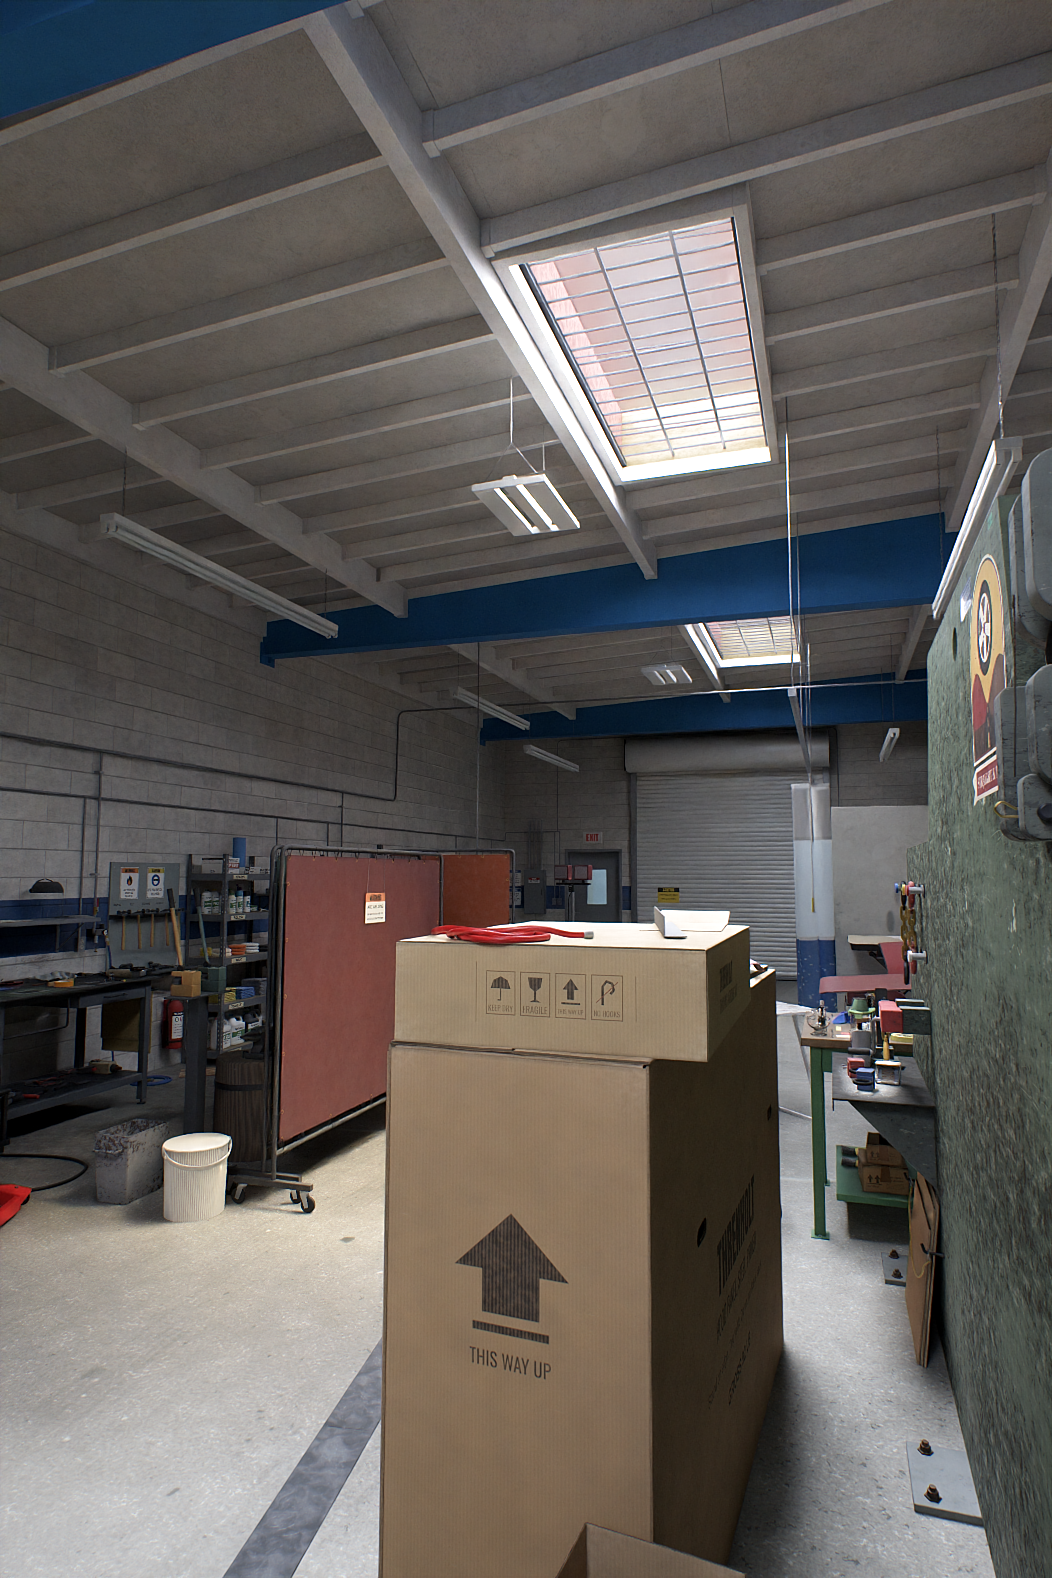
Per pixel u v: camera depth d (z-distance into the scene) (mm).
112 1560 2188
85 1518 2329
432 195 3511
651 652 11593
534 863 15646
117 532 5155
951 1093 2673
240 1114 5221
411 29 3115
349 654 10805
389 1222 1843
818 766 14205
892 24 3187
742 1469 2399
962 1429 2644
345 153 3536
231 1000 8054
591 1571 1576
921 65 3354
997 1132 1913
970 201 3940
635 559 7514
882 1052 3852
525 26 3124
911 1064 3806
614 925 2492
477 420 5695
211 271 4246
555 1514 1666
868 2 2973
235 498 6222
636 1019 1715
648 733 15251
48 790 6657
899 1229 4232
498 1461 1716
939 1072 2973
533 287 4437
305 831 9887
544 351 4796
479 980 1823
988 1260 2080
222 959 7854
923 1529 2297
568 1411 1672
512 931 1909
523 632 8312
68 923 6800
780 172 3823
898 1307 3469
